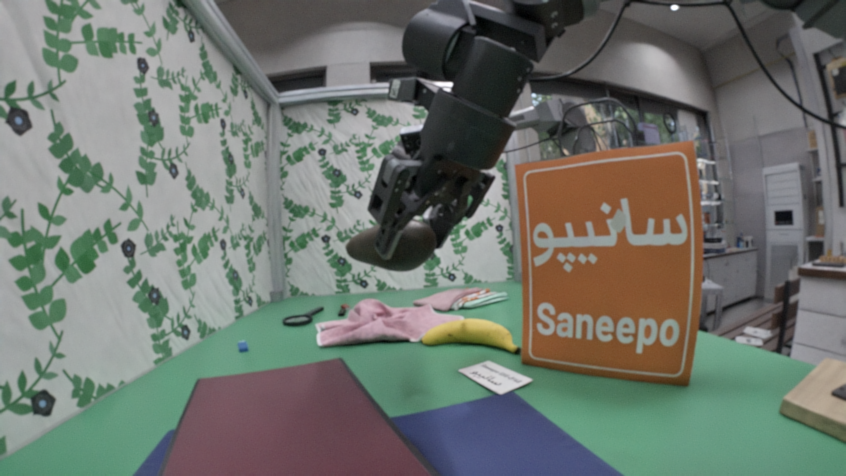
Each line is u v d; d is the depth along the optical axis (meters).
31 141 0.159
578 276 0.319
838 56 0.439
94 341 0.249
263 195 0.921
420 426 0.253
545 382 0.315
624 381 0.277
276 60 2.348
